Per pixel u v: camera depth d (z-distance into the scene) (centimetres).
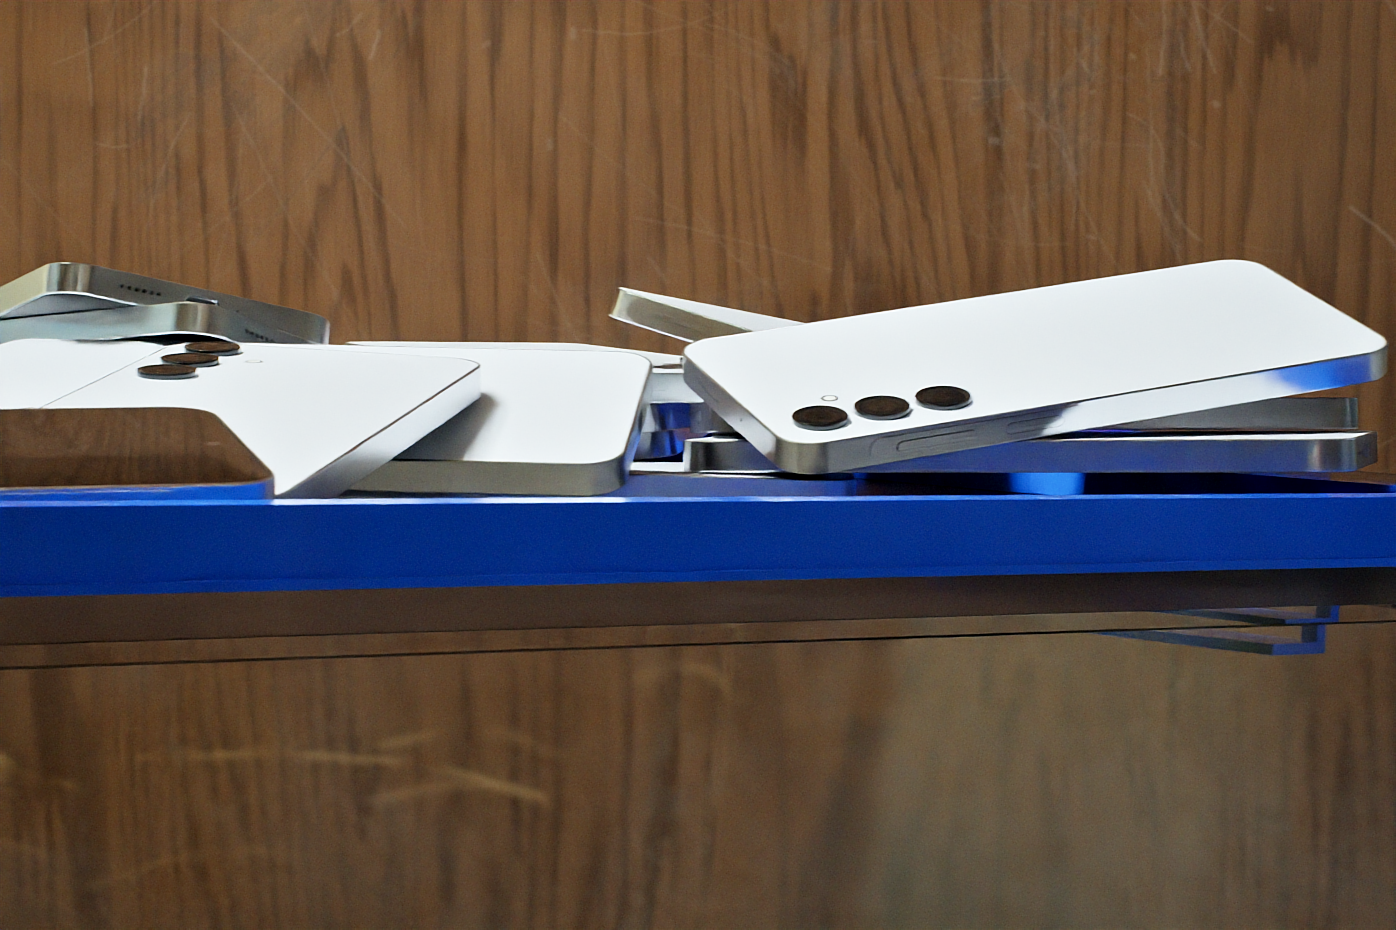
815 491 88.3
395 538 68.2
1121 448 86.6
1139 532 78.7
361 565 67.8
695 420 95.0
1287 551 81.3
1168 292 94.5
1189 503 79.5
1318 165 125.9
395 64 128.6
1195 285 94.9
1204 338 91.2
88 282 90.2
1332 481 91.1
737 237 127.7
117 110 129.5
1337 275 126.0
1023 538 76.9
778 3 127.4
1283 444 85.6
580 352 89.6
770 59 127.5
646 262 128.1
